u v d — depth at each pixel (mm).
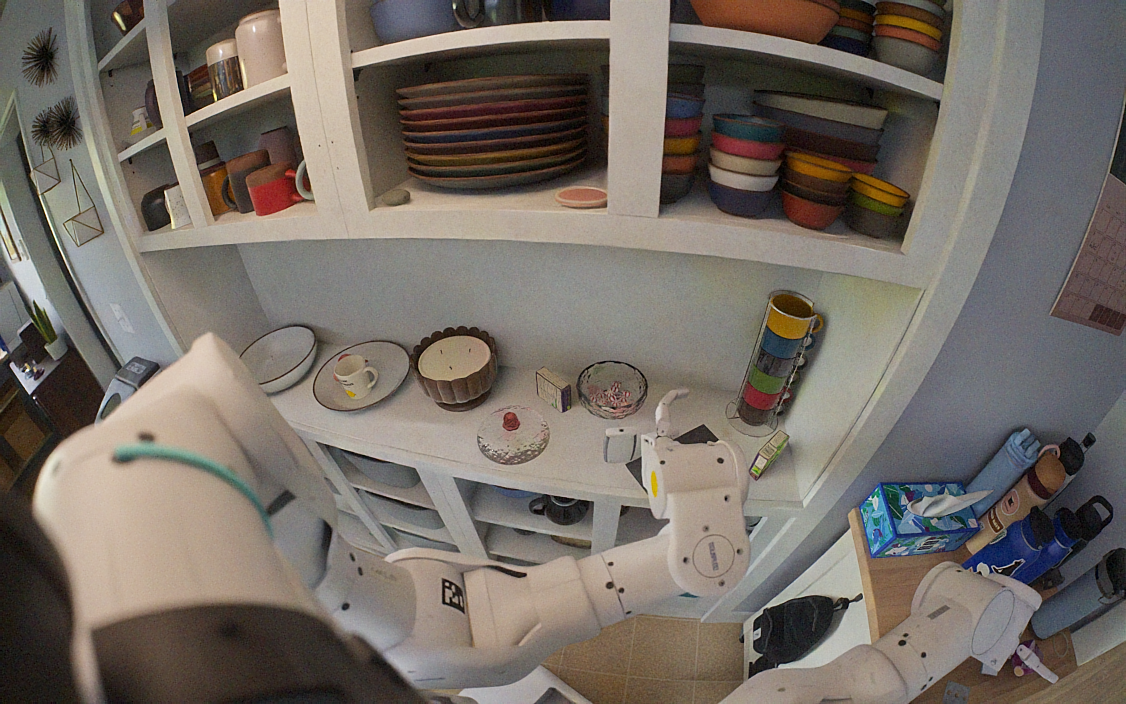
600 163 632
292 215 506
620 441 740
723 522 349
